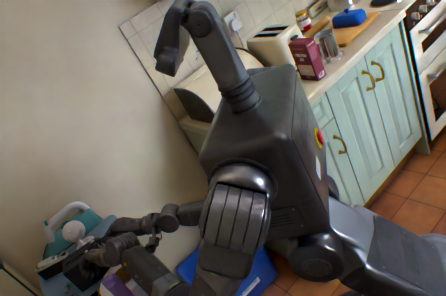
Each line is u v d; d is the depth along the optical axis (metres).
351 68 1.587
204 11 0.584
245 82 0.658
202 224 0.548
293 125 0.623
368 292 0.828
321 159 0.769
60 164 1.529
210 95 1.558
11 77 1.368
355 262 0.816
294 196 0.636
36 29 1.385
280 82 0.714
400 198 1.976
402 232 0.933
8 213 1.452
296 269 0.803
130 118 1.665
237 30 1.832
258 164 0.605
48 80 1.442
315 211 0.652
